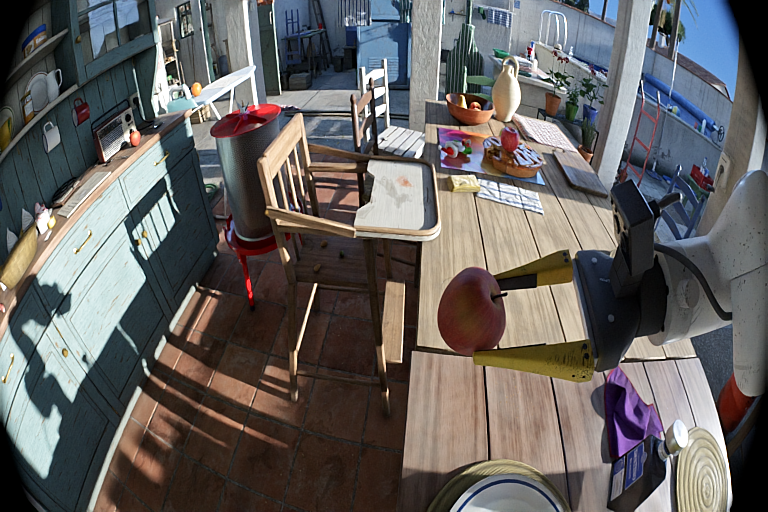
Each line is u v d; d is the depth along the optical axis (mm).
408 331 1561
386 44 4383
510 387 516
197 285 1740
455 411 492
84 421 747
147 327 1230
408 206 891
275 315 1617
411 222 837
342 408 1273
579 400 479
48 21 496
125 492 836
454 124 1436
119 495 815
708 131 2822
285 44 4827
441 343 590
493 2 3778
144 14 1077
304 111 3962
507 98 1420
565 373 192
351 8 2957
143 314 1201
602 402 466
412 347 1494
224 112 4397
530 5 5045
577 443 423
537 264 263
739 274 94
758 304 68
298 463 1095
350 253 1075
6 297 397
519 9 5162
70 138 874
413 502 392
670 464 334
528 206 933
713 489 231
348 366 1419
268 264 1896
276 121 1320
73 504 559
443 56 5723
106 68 865
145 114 1422
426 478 417
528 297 667
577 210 940
